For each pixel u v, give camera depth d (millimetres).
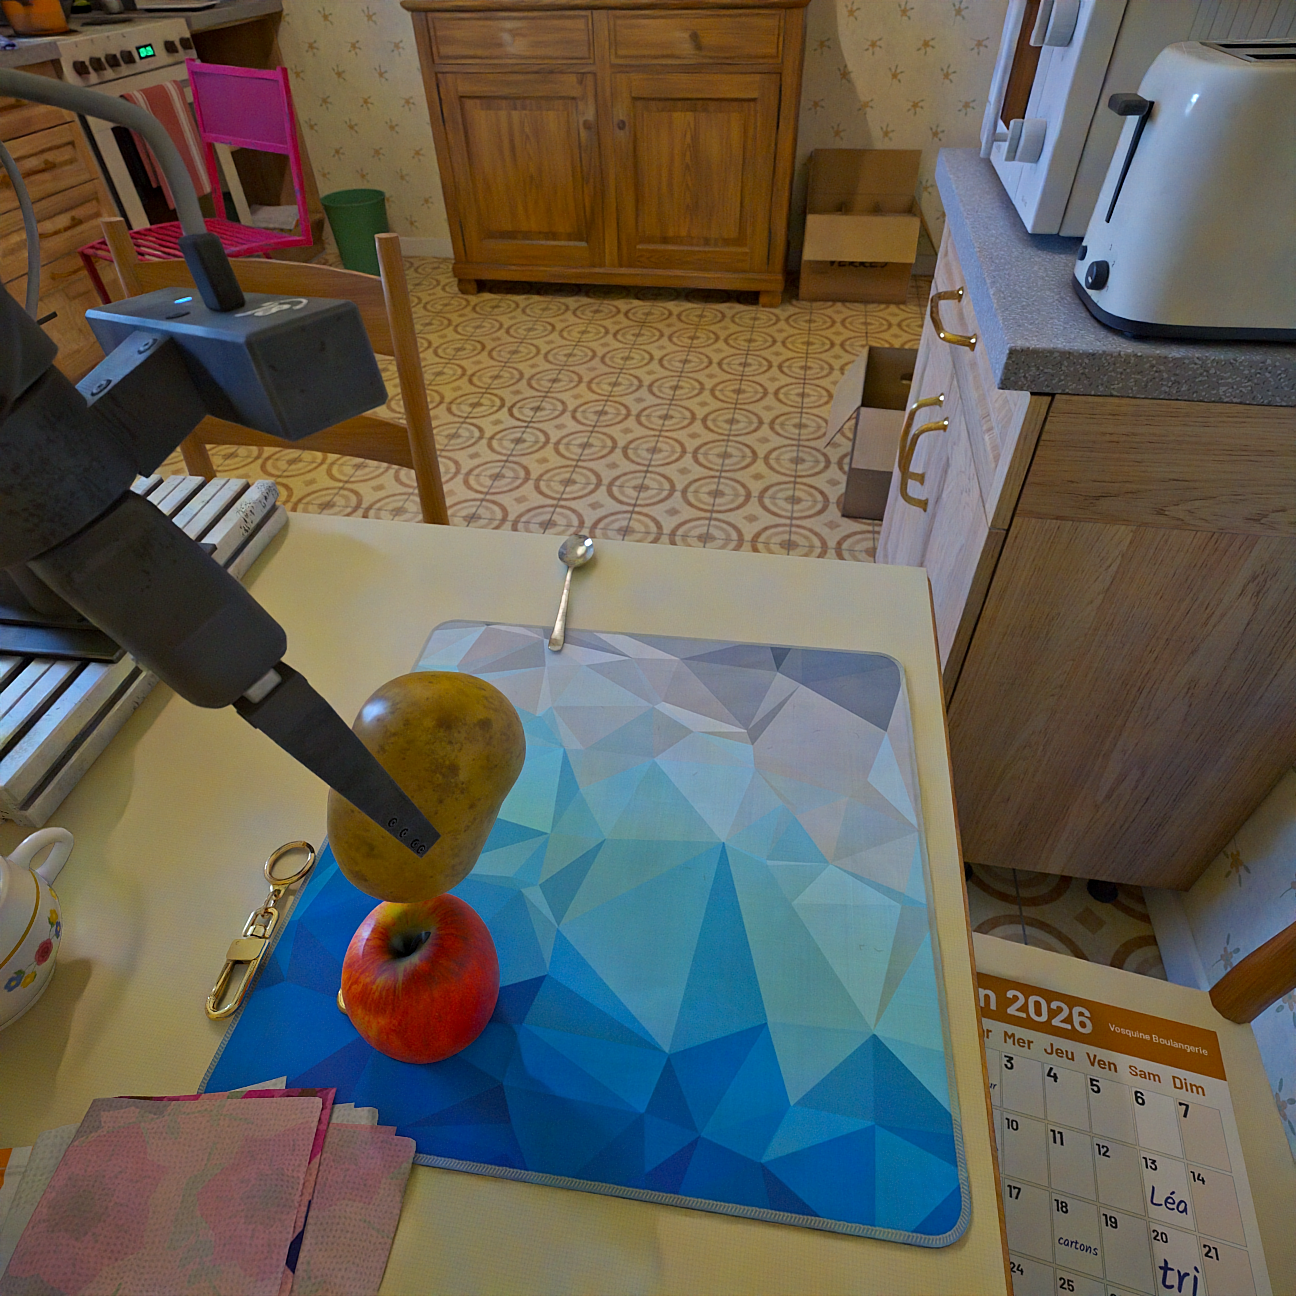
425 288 3279
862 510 1986
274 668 233
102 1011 399
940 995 392
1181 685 895
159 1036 389
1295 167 586
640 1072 370
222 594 209
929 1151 344
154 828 478
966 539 899
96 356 2438
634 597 625
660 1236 327
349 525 706
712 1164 342
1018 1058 643
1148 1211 567
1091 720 954
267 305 210
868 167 3012
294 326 189
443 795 311
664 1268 319
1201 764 970
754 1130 351
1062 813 1074
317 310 193
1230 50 610
